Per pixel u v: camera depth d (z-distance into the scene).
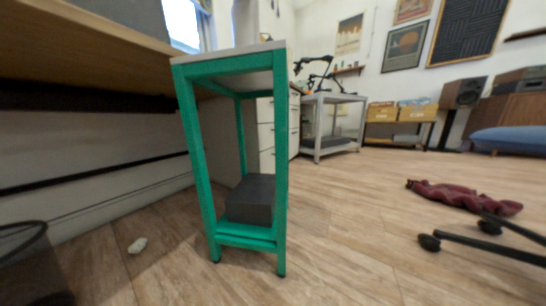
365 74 2.177
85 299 0.386
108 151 0.677
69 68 0.362
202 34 1.159
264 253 0.500
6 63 0.322
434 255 0.470
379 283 0.397
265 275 0.429
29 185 0.477
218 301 0.371
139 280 0.429
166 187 0.914
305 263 0.460
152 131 0.825
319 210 0.723
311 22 2.426
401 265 0.443
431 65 1.748
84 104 0.500
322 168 1.328
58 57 0.304
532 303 0.344
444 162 1.364
